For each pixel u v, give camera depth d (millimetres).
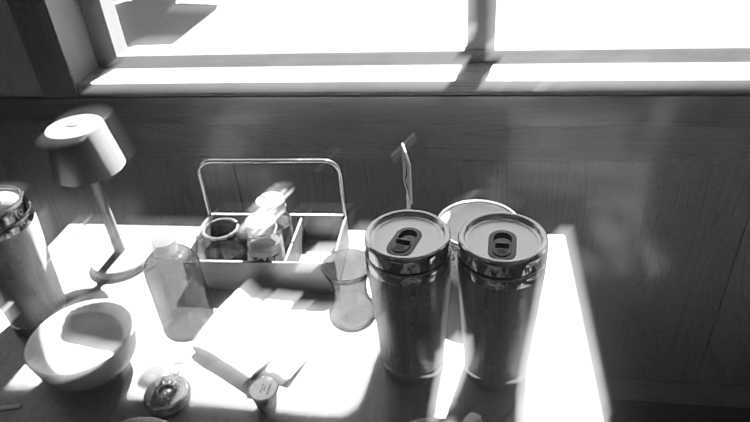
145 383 671
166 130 1163
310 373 668
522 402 617
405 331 593
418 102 1053
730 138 1009
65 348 694
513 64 1070
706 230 1114
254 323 713
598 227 1145
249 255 770
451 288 770
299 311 738
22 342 738
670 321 1243
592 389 625
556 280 769
